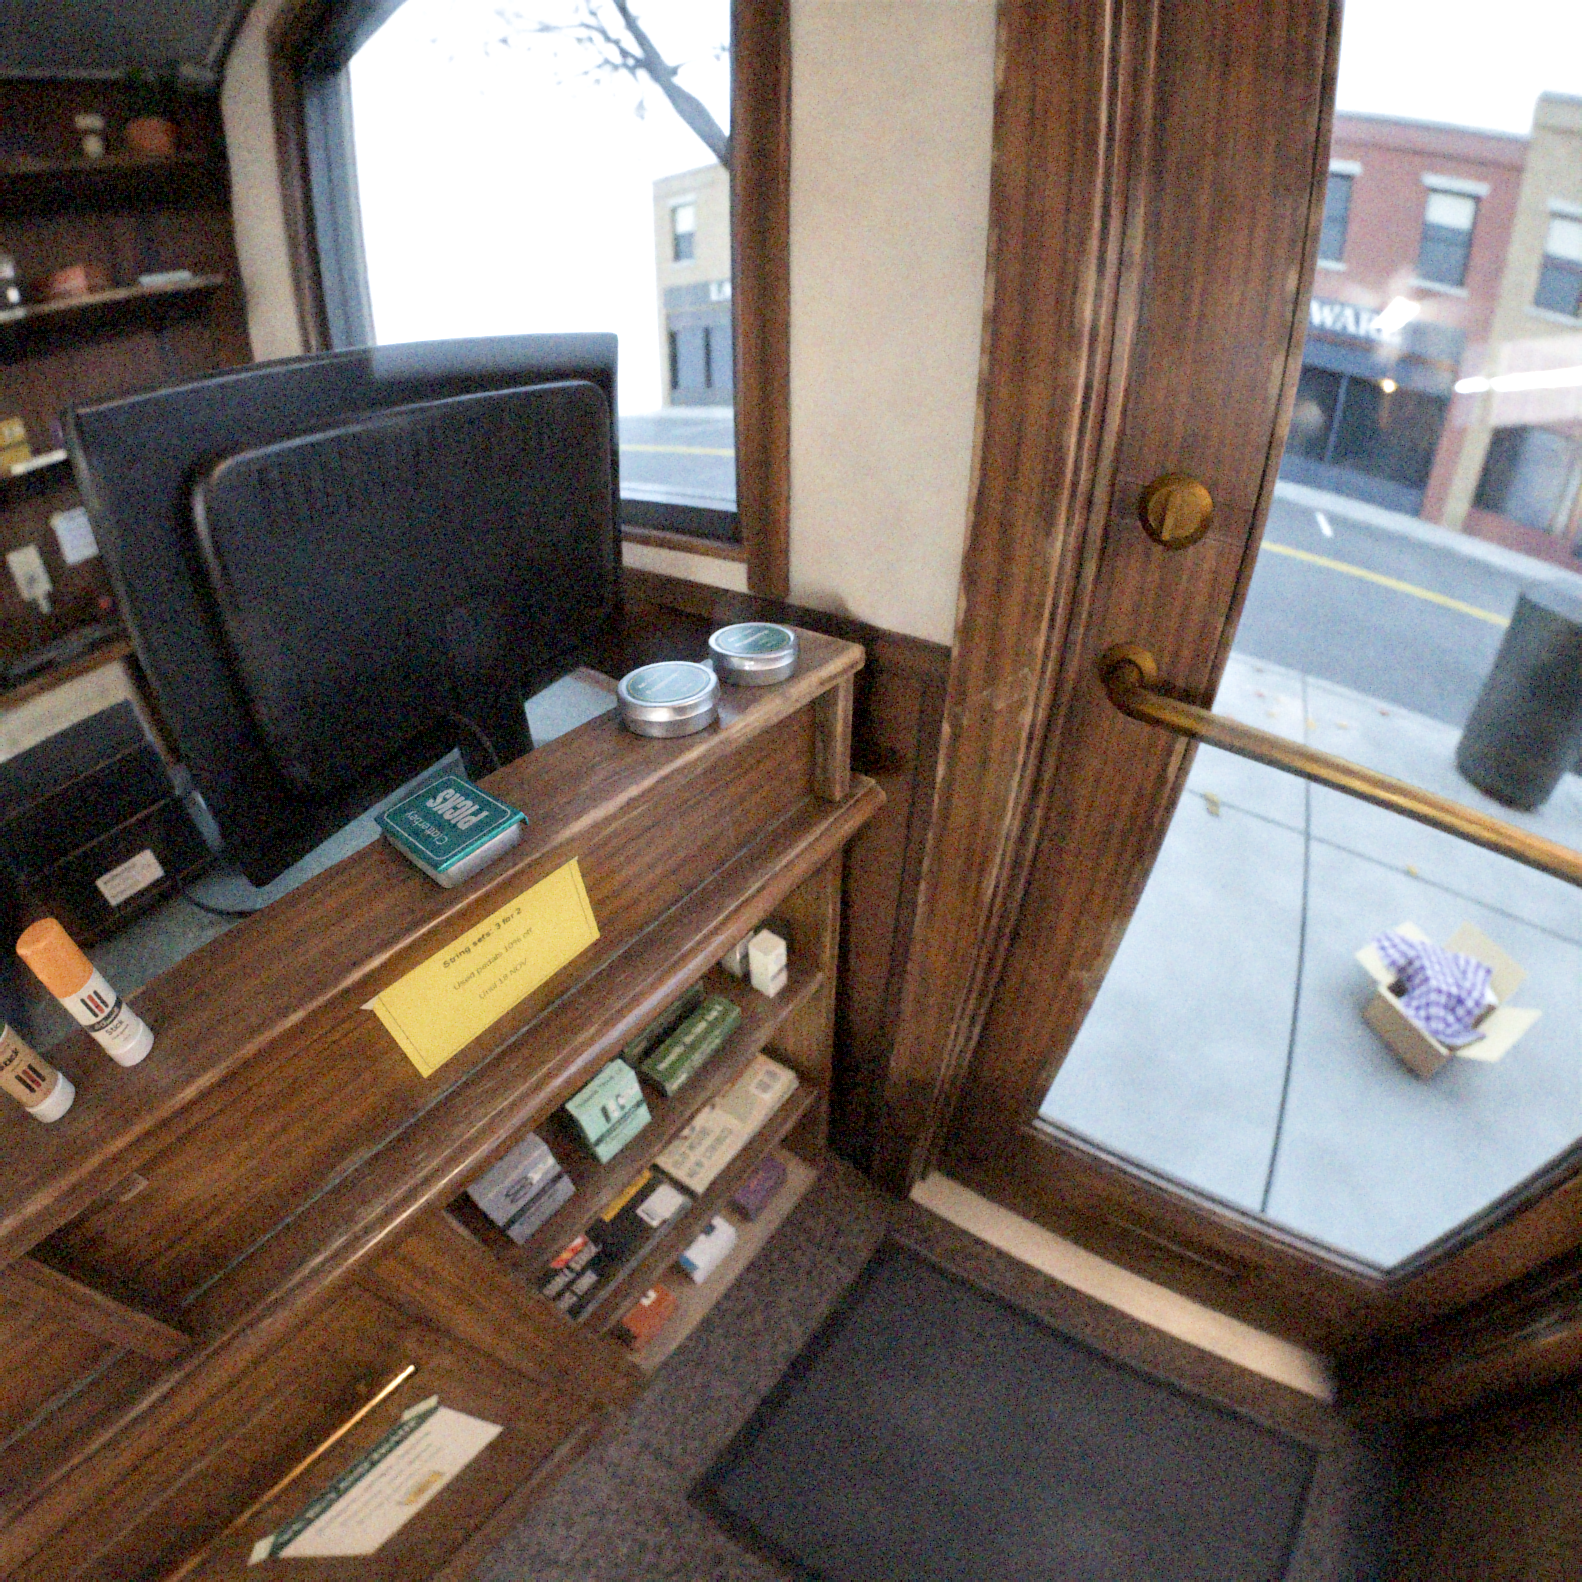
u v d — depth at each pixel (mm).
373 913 255
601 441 466
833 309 466
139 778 371
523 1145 447
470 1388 414
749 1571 579
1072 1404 759
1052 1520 617
